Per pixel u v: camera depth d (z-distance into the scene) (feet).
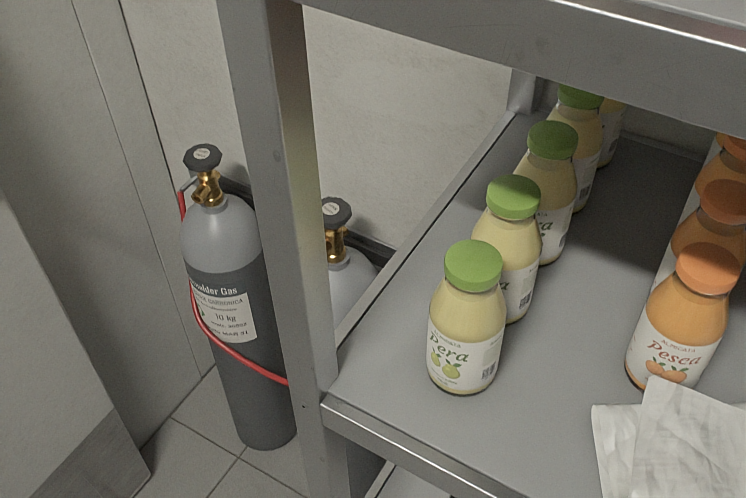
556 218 2.053
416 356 2.006
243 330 4.297
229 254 3.859
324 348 1.814
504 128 2.673
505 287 1.929
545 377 1.955
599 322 2.074
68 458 4.326
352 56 3.152
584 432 1.845
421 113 3.156
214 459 5.358
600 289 2.154
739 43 0.778
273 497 5.157
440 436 1.844
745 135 0.832
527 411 1.887
